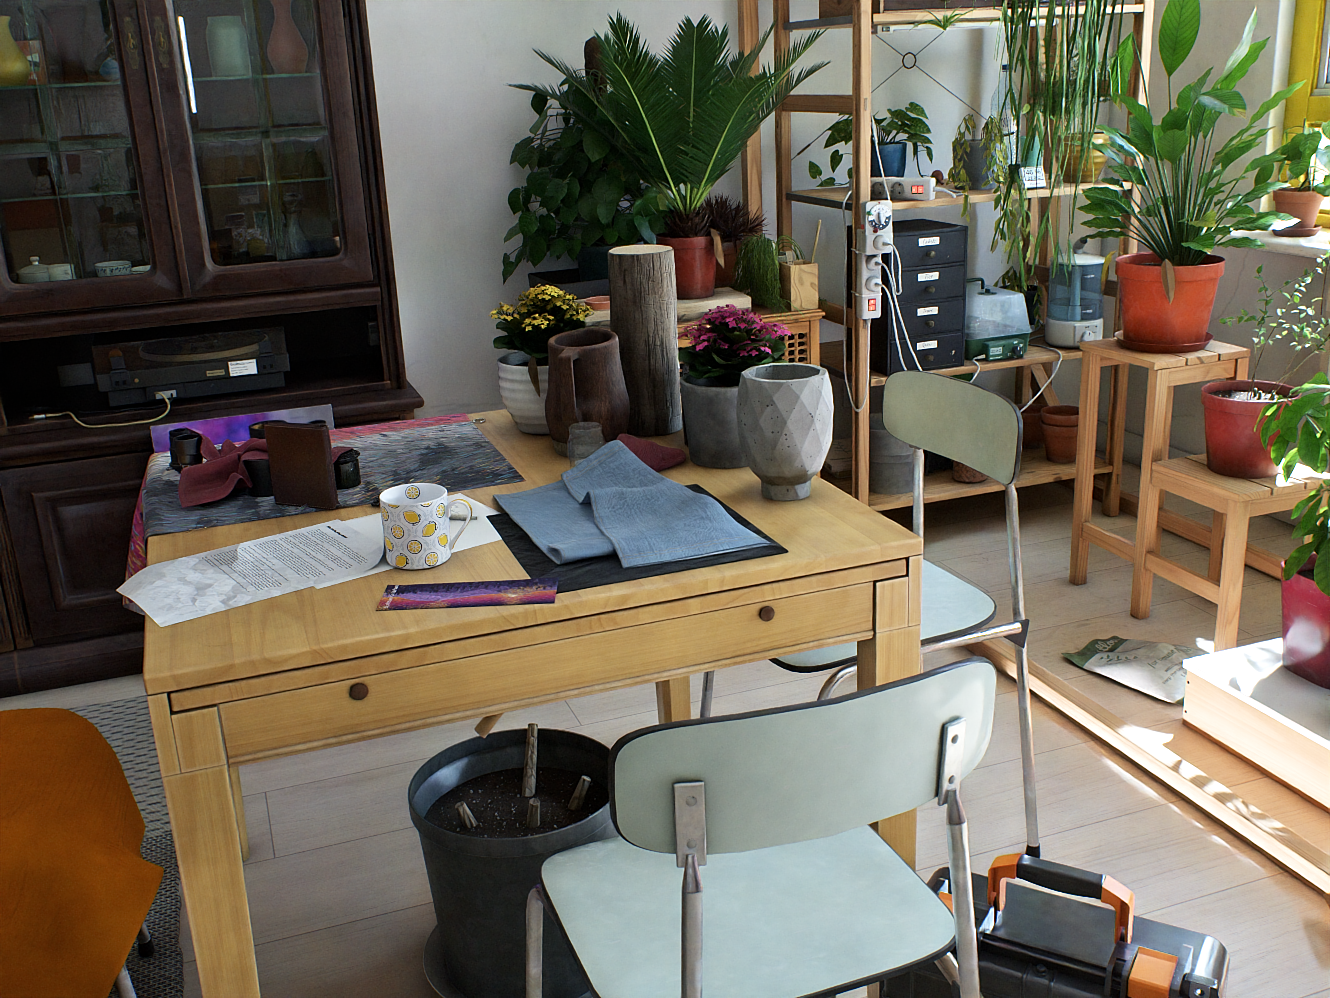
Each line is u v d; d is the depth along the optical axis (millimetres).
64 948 1587
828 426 1716
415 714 1433
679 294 3278
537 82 3541
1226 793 2311
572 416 1929
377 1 3346
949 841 1193
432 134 3485
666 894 1408
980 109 4021
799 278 3277
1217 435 2858
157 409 3053
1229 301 3807
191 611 1473
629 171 3399
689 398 1891
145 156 2880
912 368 3463
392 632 1394
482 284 3644
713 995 1240
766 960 1293
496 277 3652
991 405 2062
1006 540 3682
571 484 1828
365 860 2311
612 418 1967
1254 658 2598
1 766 1718
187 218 2945
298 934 2119
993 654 2914
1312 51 3465
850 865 1441
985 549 3623
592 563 1559
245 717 1368
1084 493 3271
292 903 2200
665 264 2022
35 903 1567
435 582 1525
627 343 2050
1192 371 2985
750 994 1236
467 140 3520
